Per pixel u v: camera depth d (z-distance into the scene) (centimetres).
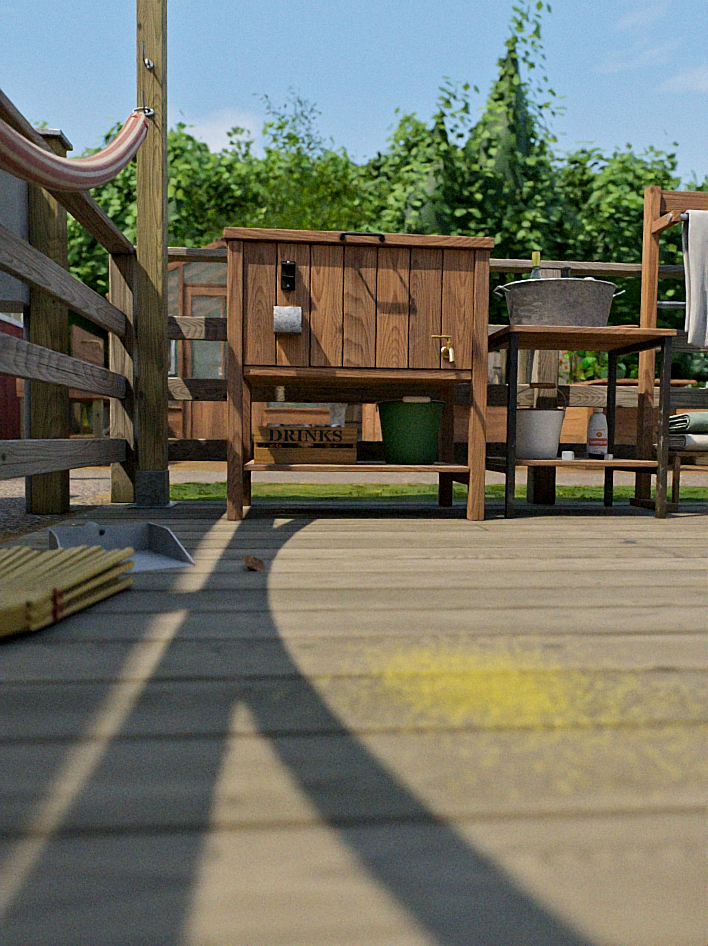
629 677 74.3
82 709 63.9
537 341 235.9
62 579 94.4
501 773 52.7
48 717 62.0
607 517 224.7
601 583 122.2
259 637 87.2
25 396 216.7
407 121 3864.8
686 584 122.2
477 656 80.6
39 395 214.0
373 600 107.5
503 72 3653.2
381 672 74.8
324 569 131.9
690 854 42.6
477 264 208.1
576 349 255.8
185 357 797.8
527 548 159.8
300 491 318.7
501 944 34.9
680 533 188.7
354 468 208.9
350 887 39.1
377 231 3566.1
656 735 59.8
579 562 142.5
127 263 248.6
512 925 36.2
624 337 224.2
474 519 212.1
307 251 204.2
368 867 41.0
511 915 37.0
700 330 244.7
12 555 108.1
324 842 43.4
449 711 64.5
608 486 260.2
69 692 68.1
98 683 70.6
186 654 80.1
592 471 543.3
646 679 73.7
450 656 80.5
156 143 232.5
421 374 209.5
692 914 37.3
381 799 48.7
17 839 43.9
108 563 105.4
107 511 225.2
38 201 211.1
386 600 107.6
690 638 88.9
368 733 60.1
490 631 91.1
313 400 260.0
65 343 219.4
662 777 52.3
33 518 205.6
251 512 227.3
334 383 231.9
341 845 43.1
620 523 209.5
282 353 205.0
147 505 237.9
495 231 3665.8
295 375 206.1
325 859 41.7
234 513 205.4
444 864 41.4
